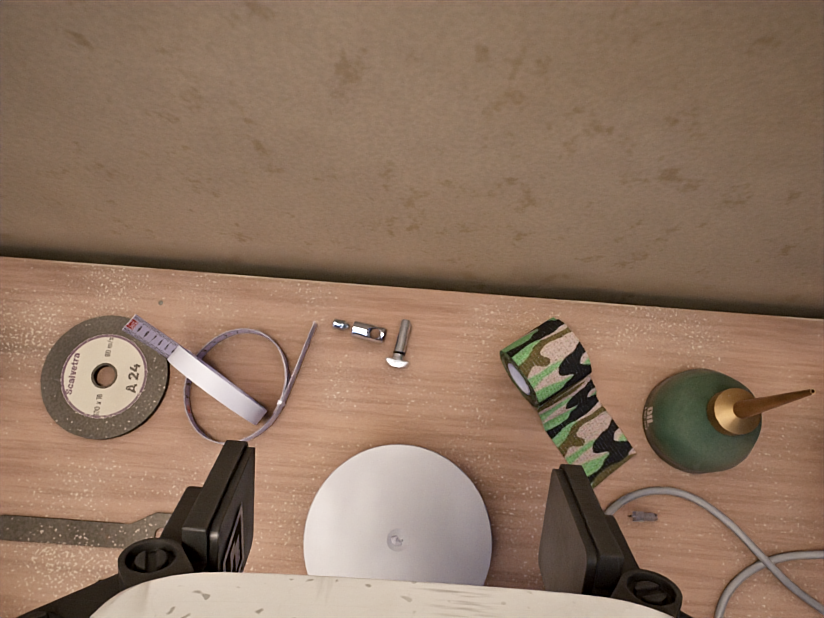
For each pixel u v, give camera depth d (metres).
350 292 0.592
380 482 0.487
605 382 0.574
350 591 0.112
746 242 0.468
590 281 0.572
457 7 0.267
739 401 0.476
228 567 0.157
